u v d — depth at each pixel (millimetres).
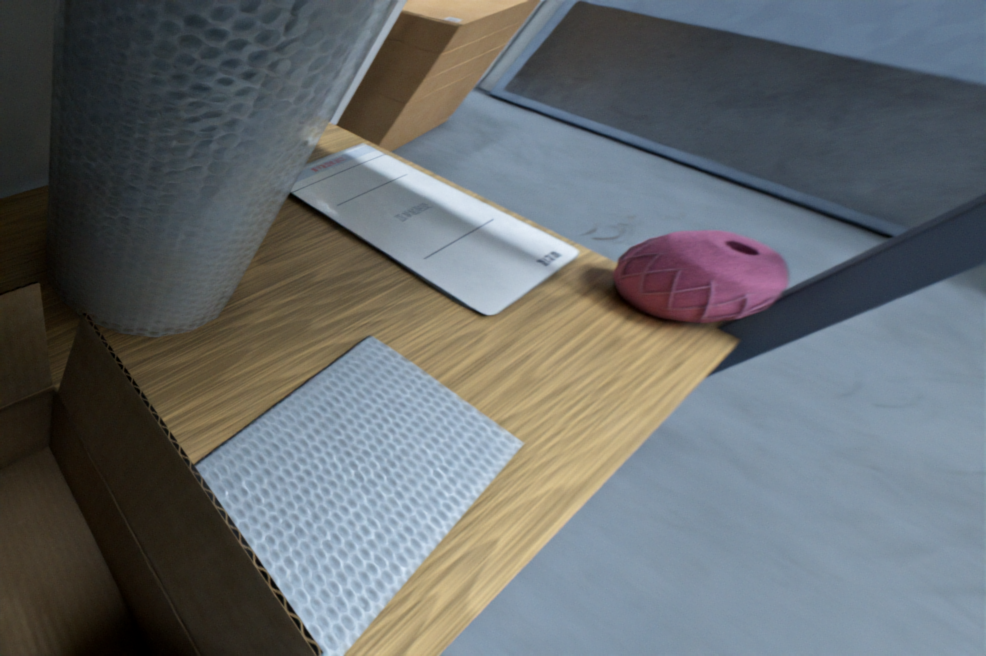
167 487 195
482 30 880
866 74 827
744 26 918
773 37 894
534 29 1209
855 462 551
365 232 584
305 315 491
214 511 168
